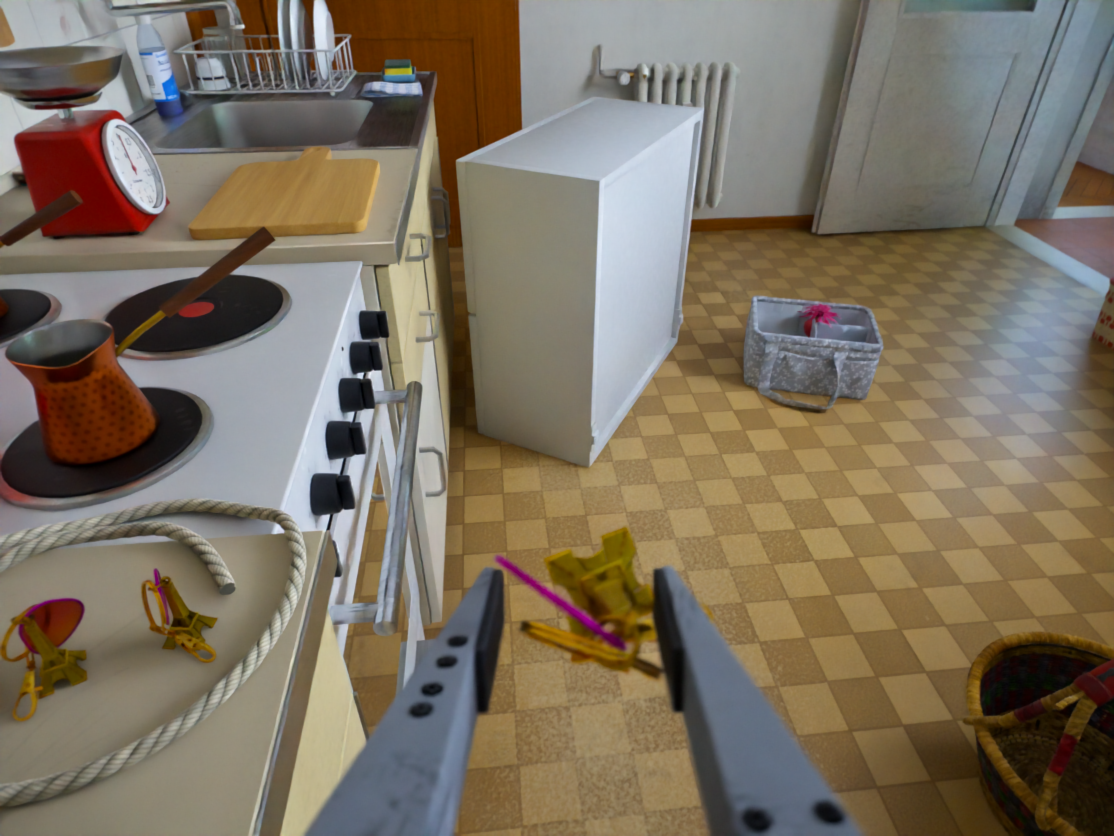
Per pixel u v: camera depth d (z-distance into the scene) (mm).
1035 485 1796
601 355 1757
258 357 683
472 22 2580
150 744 331
